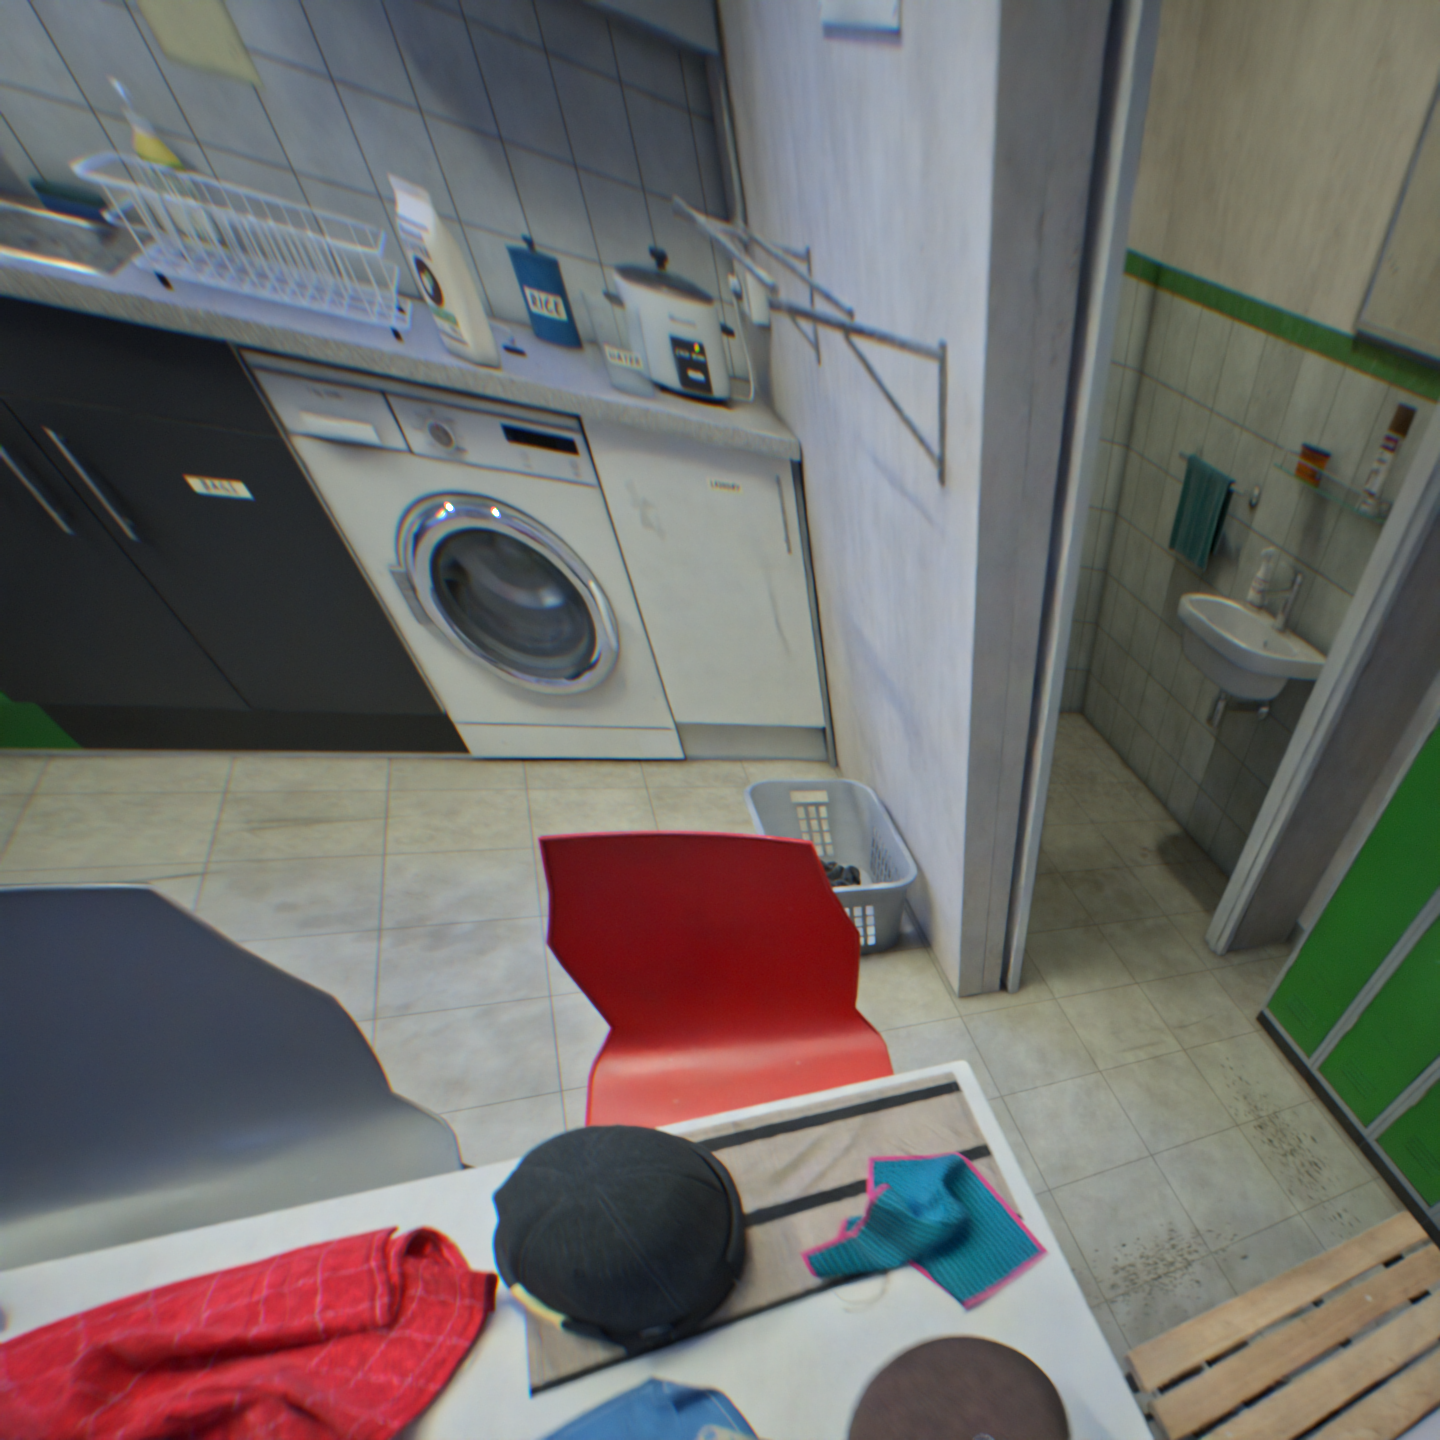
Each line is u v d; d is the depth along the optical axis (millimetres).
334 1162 825
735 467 1726
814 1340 594
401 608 1669
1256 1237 1666
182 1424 426
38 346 1199
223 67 1322
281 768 1772
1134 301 2217
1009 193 787
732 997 1050
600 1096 952
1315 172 1688
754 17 1234
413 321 1496
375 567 1597
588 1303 500
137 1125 743
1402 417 1582
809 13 1044
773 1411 553
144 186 1375
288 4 1306
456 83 1438
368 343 1335
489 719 1916
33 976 629
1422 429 1633
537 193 1580
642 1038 1008
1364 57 1528
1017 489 1019
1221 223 1949
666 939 943
